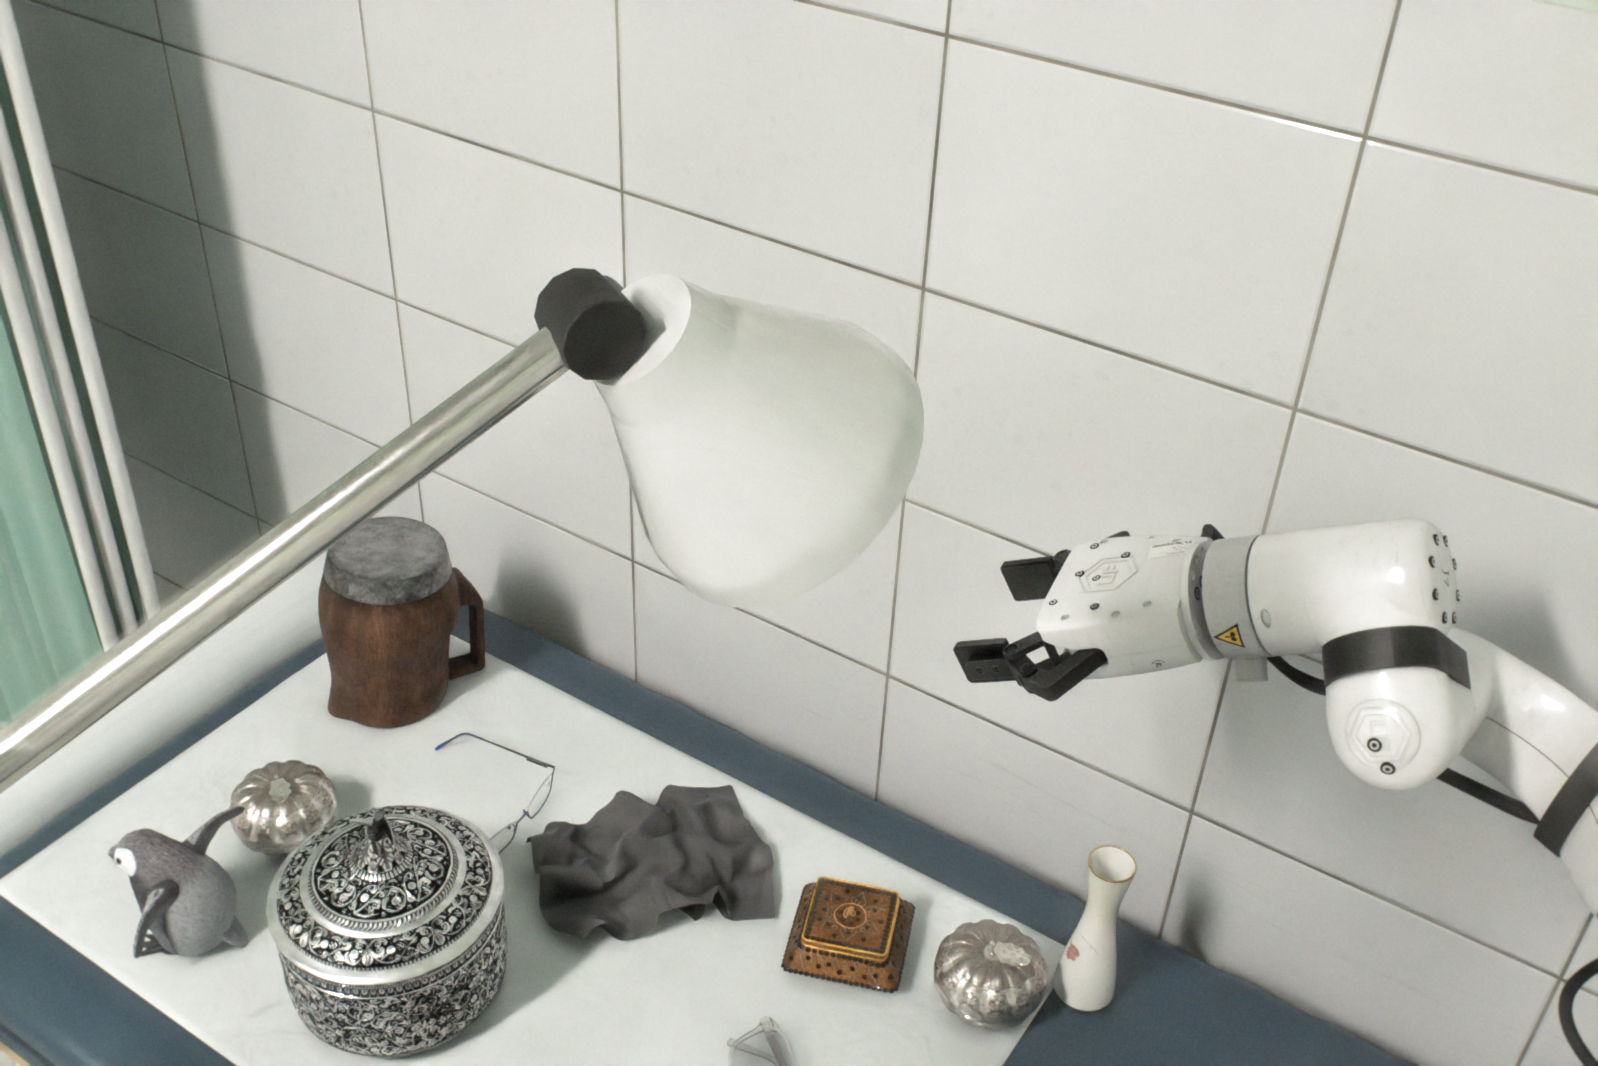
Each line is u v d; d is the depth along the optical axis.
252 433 1.900
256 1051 1.245
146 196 1.788
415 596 1.464
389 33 1.445
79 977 1.302
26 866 1.389
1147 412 1.186
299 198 1.634
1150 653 0.987
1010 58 1.111
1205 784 1.327
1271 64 1.011
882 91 1.182
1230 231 1.081
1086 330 1.182
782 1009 1.294
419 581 1.462
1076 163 1.121
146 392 1.993
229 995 1.287
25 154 1.477
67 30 1.721
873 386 0.602
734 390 0.571
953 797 1.510
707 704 1.654
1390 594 0.901
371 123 1.517
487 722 1.557
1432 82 0.962
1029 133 1.131
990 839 1.508
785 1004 1.298
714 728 1.568
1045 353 1.212
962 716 1.450
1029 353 1.220
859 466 0.590
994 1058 1.262
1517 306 0.997
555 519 1.650
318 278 1.681
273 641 1.668
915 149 1.190
